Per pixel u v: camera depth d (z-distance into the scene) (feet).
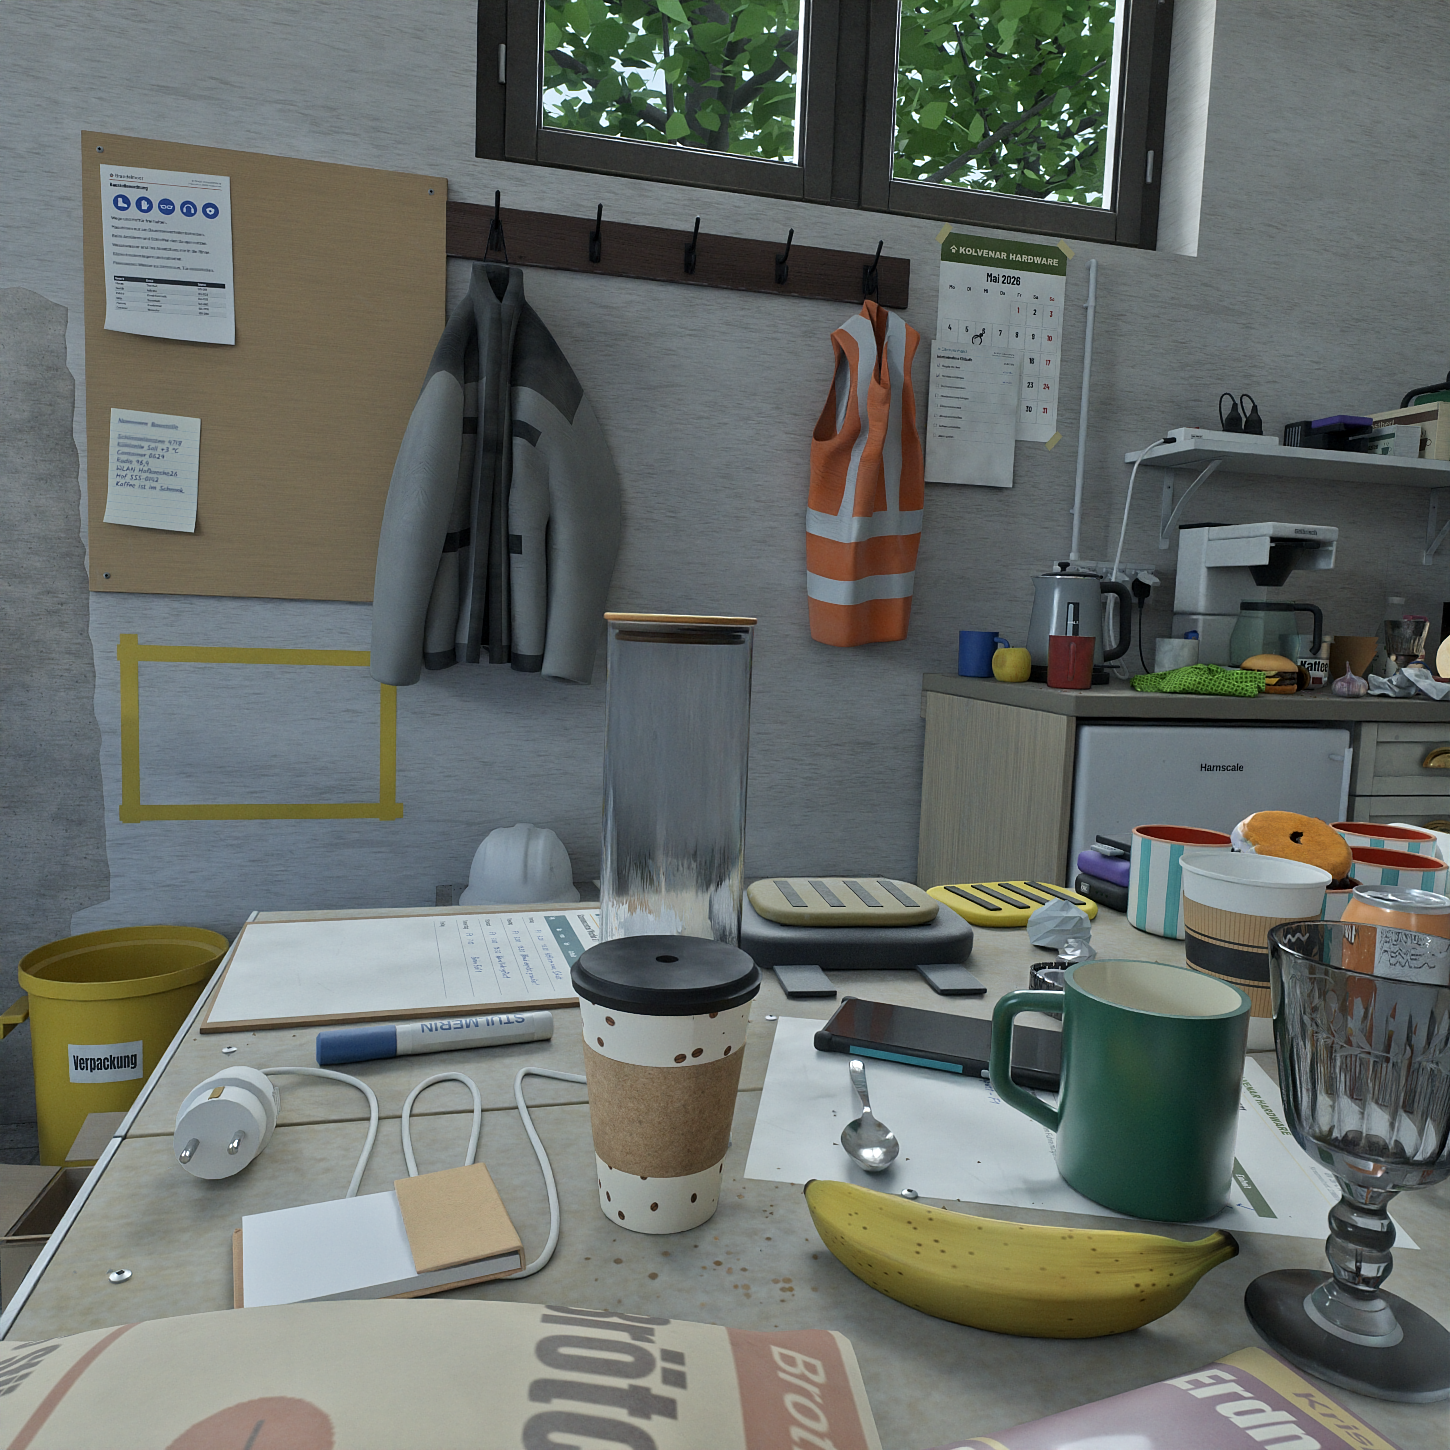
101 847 6.628
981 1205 1.619
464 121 6.725
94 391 6.325
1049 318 7.814
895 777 7.889
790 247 7.247
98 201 6.233
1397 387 8.617
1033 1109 1.752
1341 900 2.524
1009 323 7.742
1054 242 7.773
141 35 6.253
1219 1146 1.579
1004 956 2.839
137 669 6.582
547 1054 2.107
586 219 6.906
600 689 7.292
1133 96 8.276
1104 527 8.102
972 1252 1.324
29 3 6.104
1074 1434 1.079
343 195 6.545
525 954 2.669
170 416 6.432
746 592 7.473
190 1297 1.339
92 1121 5.498
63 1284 1.355
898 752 7.875
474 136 6.748
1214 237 8.084
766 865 7.712
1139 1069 1.565
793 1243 1.503
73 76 6.191
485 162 6.779
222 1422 0.886
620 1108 1.481
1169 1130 1.560
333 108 6.537
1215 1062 1.554
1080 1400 1.218
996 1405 1.205
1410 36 8.323
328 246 6.553
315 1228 1.442
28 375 6.280
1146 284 7.985
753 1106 1.917
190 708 6.678
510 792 7.213
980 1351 1.294
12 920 6.548
